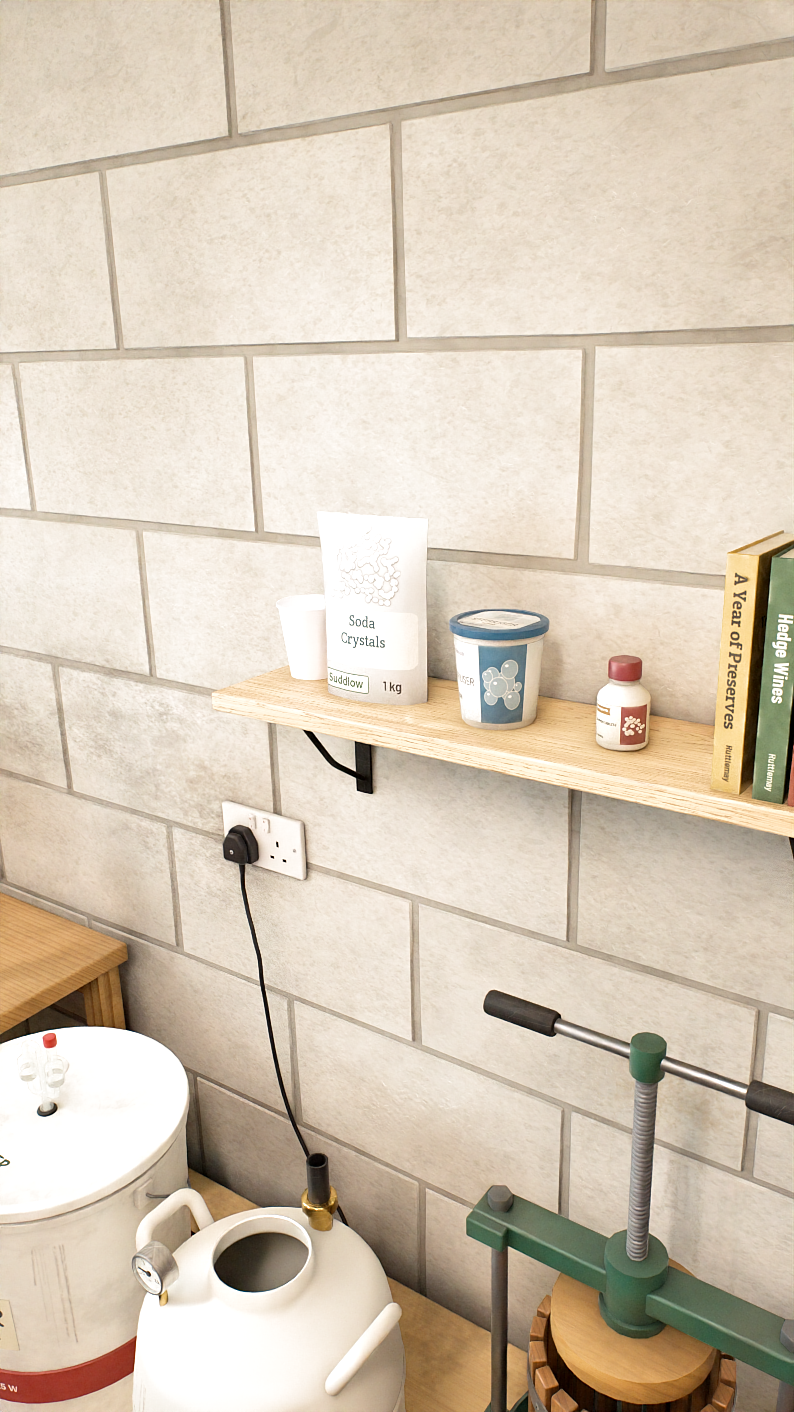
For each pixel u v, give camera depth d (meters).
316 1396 1.062
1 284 1.515
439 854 1.345
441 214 1.106
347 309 1.202
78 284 1.429
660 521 1.063
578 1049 1.304
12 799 1.860
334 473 1.275
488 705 1.077
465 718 1.105
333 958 1.507
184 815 1.607
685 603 1.072
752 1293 1.256
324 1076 1.588
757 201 0.935
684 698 1.100
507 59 1.024
